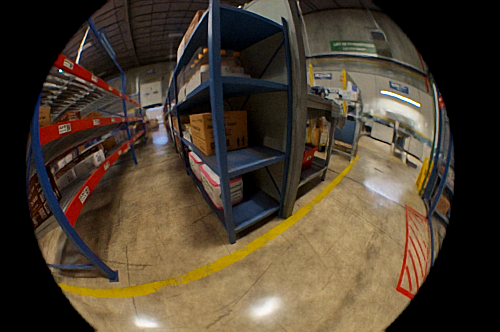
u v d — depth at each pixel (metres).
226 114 0.757
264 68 0.705
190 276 0.576
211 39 0.321
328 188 1.275
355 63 3.694
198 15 0.380
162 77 11.978
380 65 2.400
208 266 0.649
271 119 0.831
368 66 3.108
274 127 0.832
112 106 1.844
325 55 4.892
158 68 11.289
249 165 0.647
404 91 1.812
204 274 0.598
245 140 0.896
